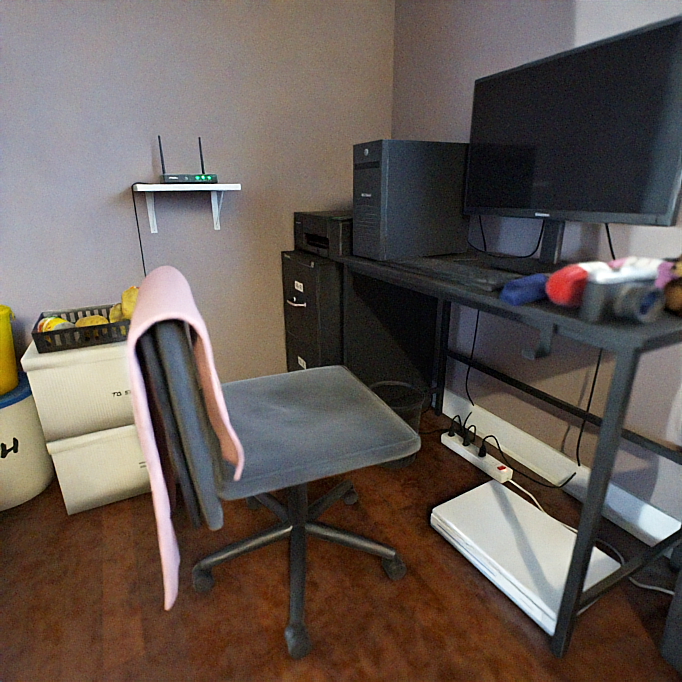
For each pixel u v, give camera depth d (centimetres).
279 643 95.8
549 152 108.6
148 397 81.7
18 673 90.5
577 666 90.5
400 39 181.3
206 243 174.2
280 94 170.4
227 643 96.0
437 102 168.4
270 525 129.7
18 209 143.2
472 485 146.0
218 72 158.3
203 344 69.2
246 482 78.7
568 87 101.6
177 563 88.6
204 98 158.7
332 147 186.6
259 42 161.5
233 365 195.4
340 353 168.0
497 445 155.0
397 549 120.4
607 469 75.2
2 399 130.0
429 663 91.4
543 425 149.1
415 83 177.6
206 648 95.0
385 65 186.6
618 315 72.7
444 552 119.2
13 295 149.6
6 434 131.4
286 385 112.7
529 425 154.6
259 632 98.3
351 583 110.2
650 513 120.0
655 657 92.0
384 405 106.1
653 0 101.1
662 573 111.9
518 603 102.9
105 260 159.4
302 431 93.5
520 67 112.4
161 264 168.7
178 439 74.8
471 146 131.9
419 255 138.8
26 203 143.8
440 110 167.7
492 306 92.0
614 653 92.9
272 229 185.1
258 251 185.1
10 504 137.7
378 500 139.5
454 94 160.0
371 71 184.6
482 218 158.0
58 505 139.1
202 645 95.6
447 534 121.8
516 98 114.9
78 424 128.5
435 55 165.2
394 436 91.7
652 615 101.0
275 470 81.6
